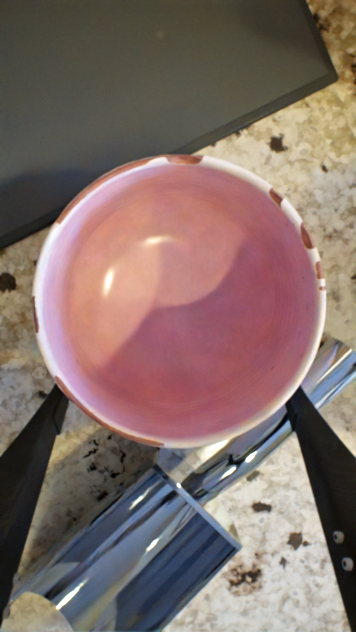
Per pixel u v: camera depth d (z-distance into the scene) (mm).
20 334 212
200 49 198
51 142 199
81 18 194
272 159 209
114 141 200
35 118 198
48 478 220
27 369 214
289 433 182
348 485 110
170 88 199
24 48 194
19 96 196
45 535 223
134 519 221
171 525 219
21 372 214
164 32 197
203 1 196
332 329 219
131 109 199
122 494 181
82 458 220
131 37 196
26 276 209
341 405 224
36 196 201
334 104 208
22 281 209
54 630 228
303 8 199
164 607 194
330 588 234
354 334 220
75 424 218
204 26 197
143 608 205
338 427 225
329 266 216
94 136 200
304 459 130
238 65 200
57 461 219
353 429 225
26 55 195
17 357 213
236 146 208
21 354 213
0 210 201
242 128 205
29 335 212
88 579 223
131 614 207
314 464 120
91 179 202
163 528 219
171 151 202
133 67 198
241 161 209
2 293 209
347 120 209
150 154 202
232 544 186
